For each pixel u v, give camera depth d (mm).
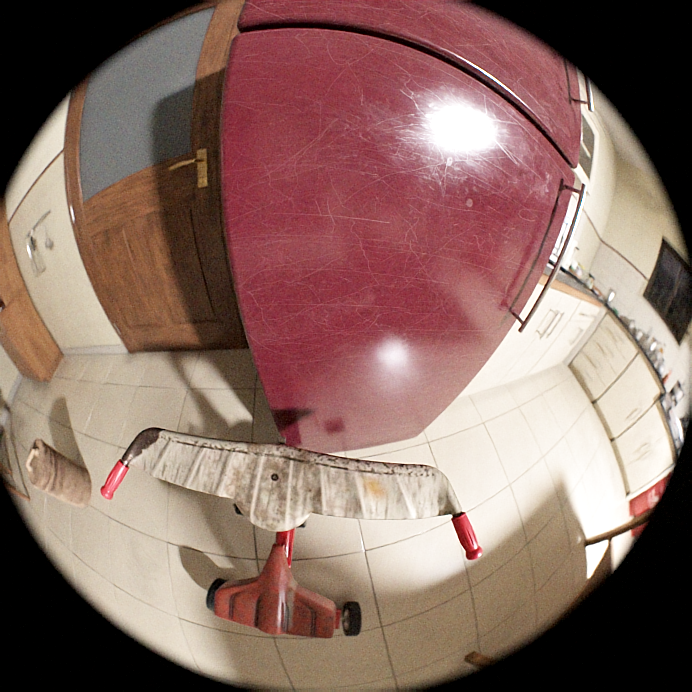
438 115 110
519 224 201
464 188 171
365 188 171
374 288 258
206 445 257
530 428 863
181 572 276
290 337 293
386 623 222
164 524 414
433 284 265
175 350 1086
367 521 589
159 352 1071
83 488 272
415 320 309
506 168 144
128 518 346
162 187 489
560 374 1227
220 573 338
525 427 874
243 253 198
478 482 678
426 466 251
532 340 722
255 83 75
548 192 154
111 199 403
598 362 877
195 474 223
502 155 132
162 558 287
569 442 722
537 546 308
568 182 128
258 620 113
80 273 531
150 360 1011
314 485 248
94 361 880
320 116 113
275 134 120
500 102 75
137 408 764
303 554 473
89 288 616
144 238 608
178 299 867
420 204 186
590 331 995
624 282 600
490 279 271
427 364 404
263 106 96
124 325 861
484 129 112
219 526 494
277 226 186
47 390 498
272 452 282
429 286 267
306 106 104
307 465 270
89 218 388
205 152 456
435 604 261
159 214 568
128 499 414
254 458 268
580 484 456
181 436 251
